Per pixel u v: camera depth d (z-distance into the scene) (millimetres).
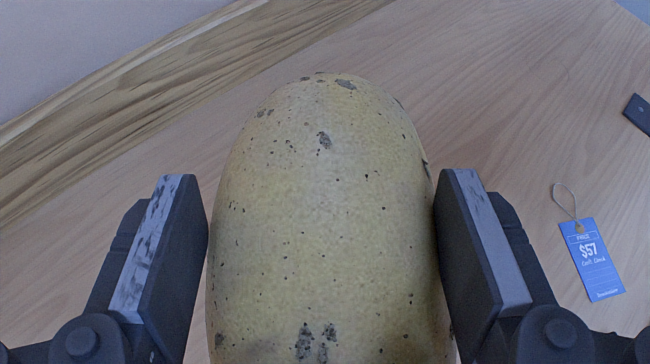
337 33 493
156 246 74
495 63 493
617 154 435
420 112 436
